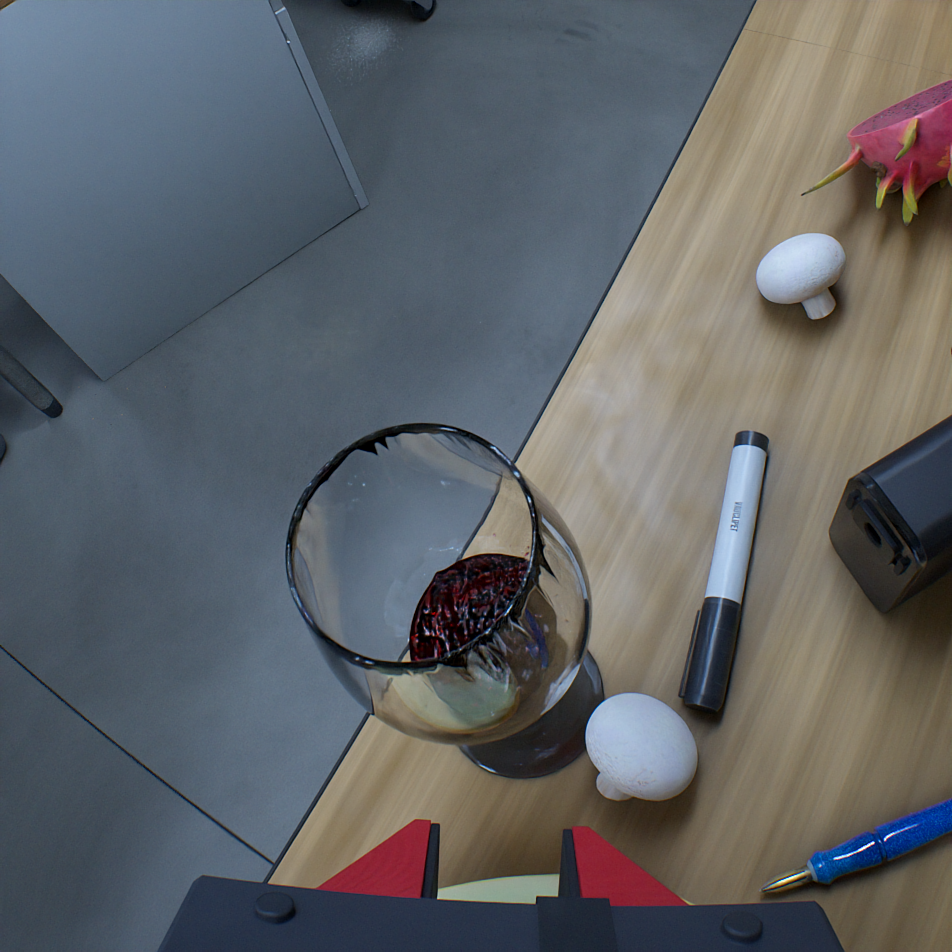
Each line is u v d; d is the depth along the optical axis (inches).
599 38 80.10
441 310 65.93
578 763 14.88
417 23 87.15
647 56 77.34
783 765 14.03
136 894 45.10
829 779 13.69
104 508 61.74
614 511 17.67
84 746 51.23
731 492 16.74
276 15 58.63
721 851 13.41
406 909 4.87
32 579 59.33
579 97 76.08
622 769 13.27
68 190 57.37
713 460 17.83
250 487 60.39
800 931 4.52
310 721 49.79
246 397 65.01
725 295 20.12
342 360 65.16
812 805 13.50
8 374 62.33
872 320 18.84
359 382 63.70
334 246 72.00
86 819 48.32
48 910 45.16
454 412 60.56
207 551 58.07
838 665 14.82
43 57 51.25
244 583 56.12
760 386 18.57
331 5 92.25
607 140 72.41
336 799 15.34
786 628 15.46
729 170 22.26
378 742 15.85
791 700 14.67
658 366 19.43
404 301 67.16
